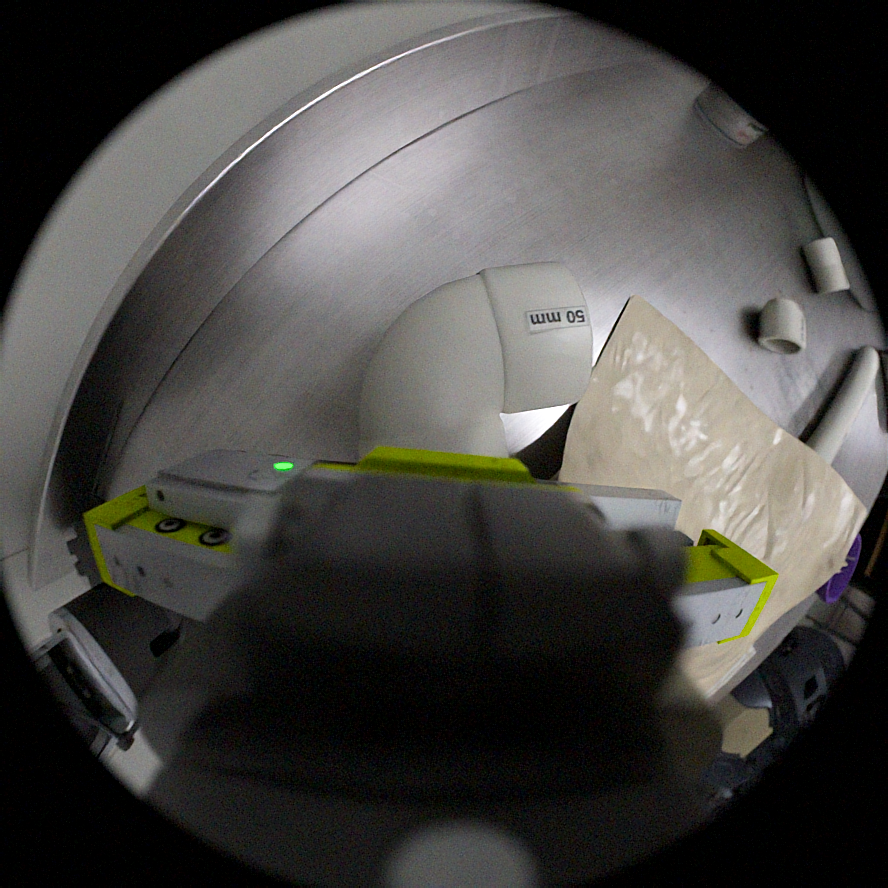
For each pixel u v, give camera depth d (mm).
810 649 602
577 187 170
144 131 58
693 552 74
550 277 119
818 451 162
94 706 92
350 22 64
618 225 173
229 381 198
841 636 824
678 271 175
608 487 92
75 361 119
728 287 173
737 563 63
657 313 178
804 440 186
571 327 117
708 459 190
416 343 125
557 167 168
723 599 55
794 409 183
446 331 122
